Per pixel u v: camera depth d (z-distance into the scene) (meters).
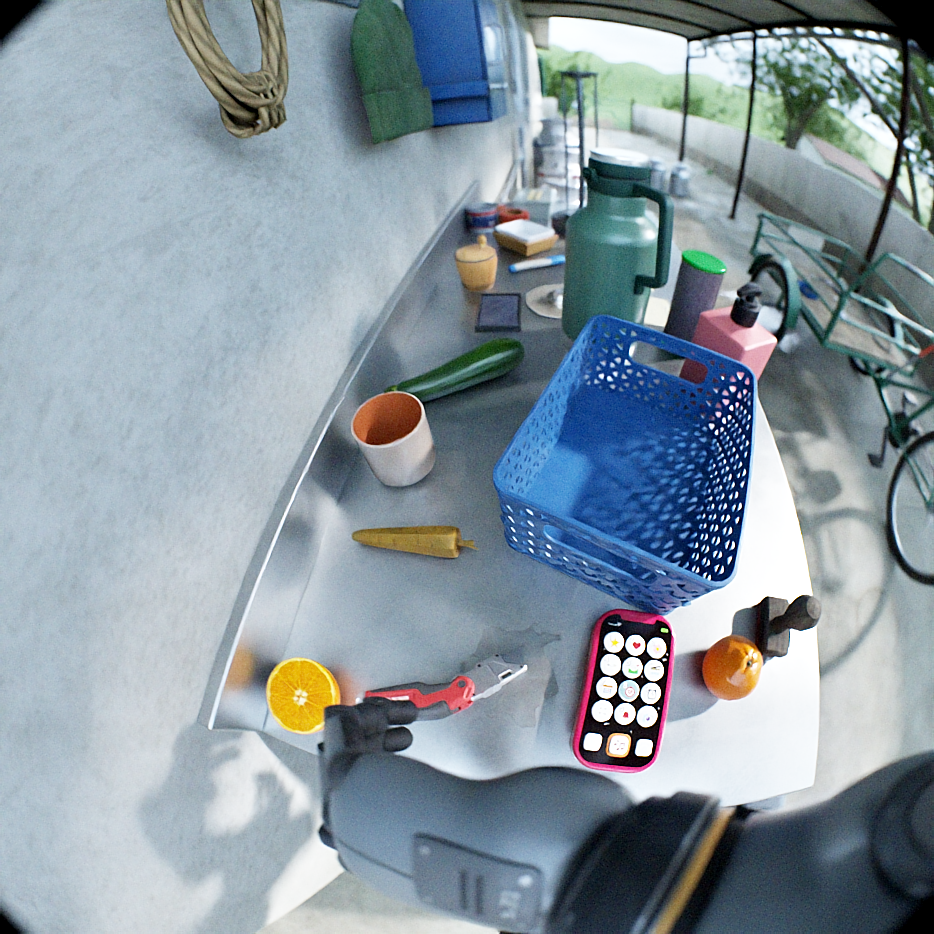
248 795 0.268
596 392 0.469
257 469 0.311
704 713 0.251
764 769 0.202
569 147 1.634
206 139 0.165
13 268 0.075
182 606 0.227
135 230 0.145
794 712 0.223
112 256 0.136
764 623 0.267
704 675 0.256
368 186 0.410
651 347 0.522
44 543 0.120
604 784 0.076
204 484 0.249
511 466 0.318
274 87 0.152
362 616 0.349
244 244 0.244
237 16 0.110
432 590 0.357
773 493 0.358
